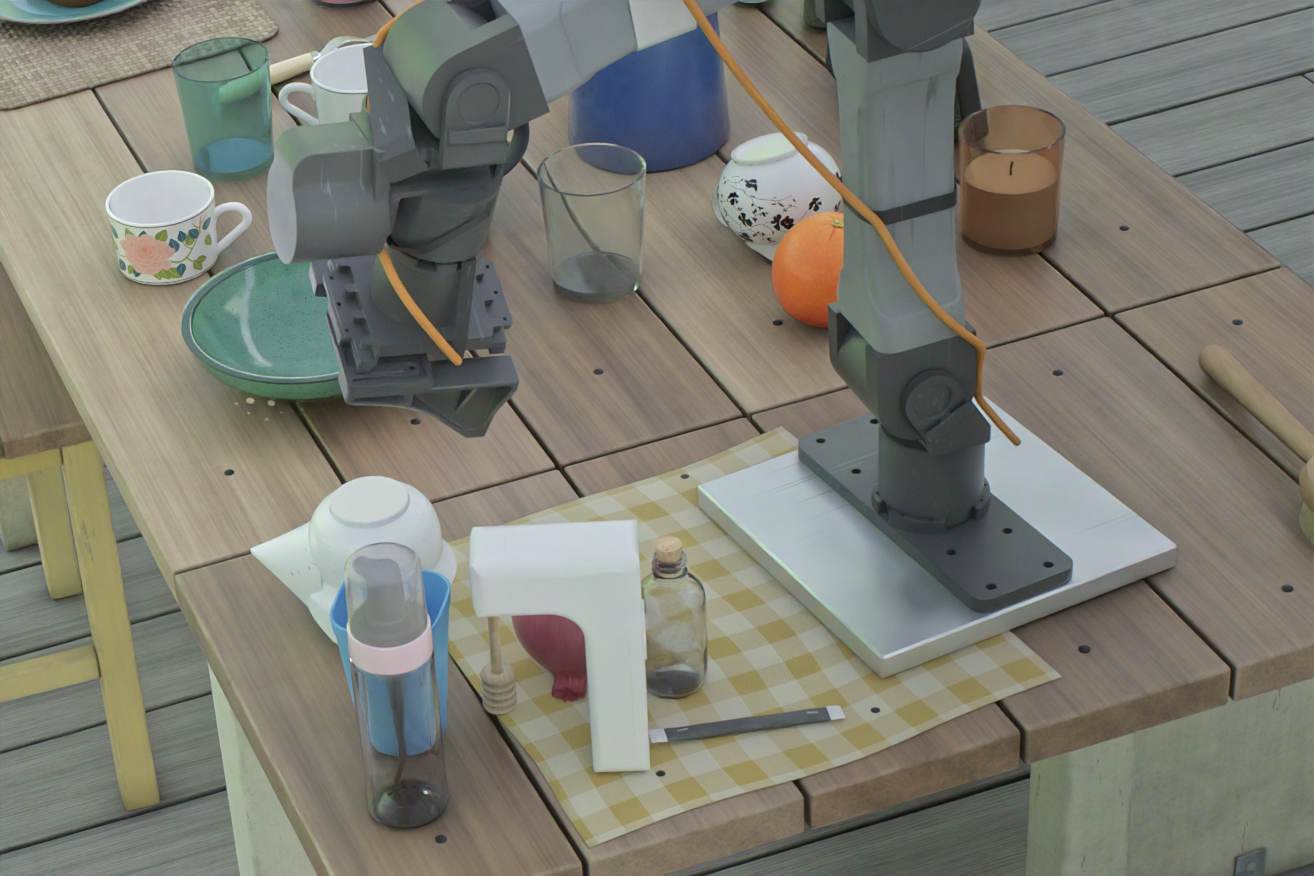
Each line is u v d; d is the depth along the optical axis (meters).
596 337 2.076
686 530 1.877
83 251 2.284
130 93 2.489
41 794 2.907
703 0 1.572
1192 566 1.772
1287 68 3.684
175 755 2.924
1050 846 2.401
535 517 1.912
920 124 1.642
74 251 2.286
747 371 2.013
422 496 1.823
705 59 2.217
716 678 1.755
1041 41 3.835
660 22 1.572
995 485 1.837
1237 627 1.720
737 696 1.739
